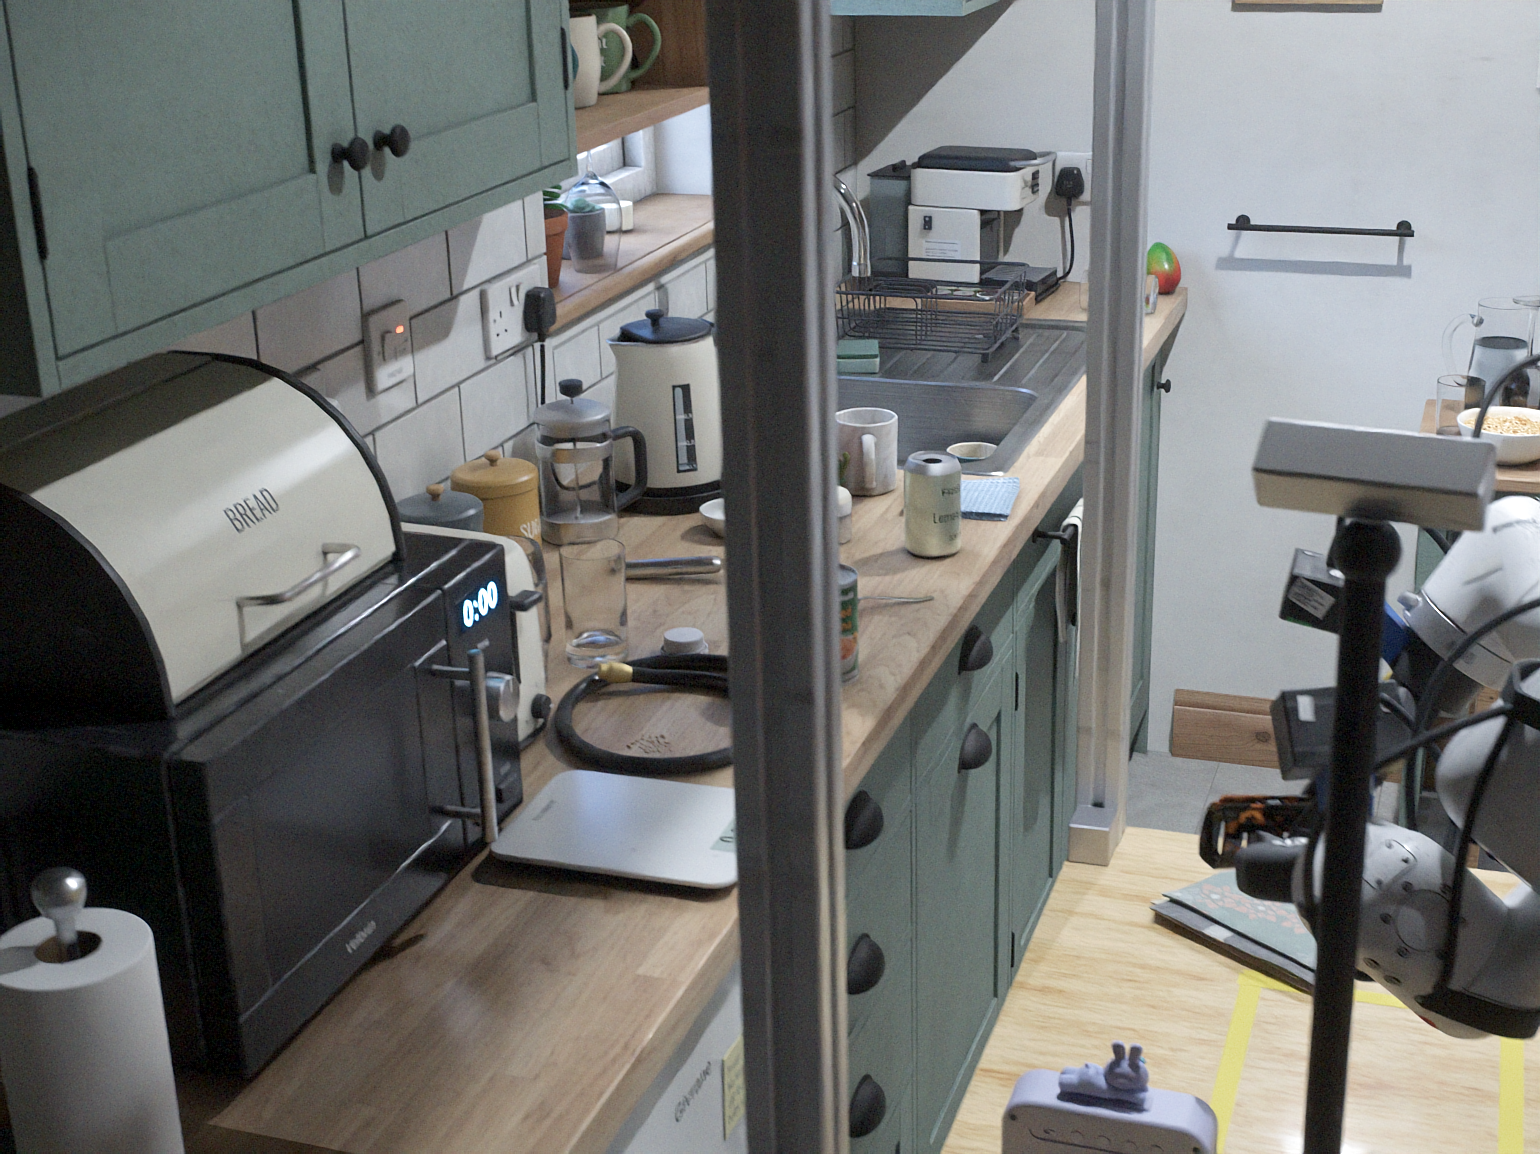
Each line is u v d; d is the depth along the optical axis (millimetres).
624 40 2299
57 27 1273
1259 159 3641
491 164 1825
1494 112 3491
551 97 1924
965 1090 2785
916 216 3691
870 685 2128
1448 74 3495
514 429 2627
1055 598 3063
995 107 3761
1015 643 2825
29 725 1448
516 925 1694
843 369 3265
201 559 1510
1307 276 3681
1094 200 1667
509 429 2613
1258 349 3753
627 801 1857
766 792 945
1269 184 3650
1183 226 3723
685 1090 1669
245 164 1484
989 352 3285
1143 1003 1615
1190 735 4028
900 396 3214
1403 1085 1505
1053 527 2999
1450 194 3557
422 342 2383
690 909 1711
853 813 2125
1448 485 818
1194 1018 1593
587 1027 1551
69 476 1479
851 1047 2225
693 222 3207
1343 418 3745
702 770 1953
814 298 865
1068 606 3017
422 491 2415
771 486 899
